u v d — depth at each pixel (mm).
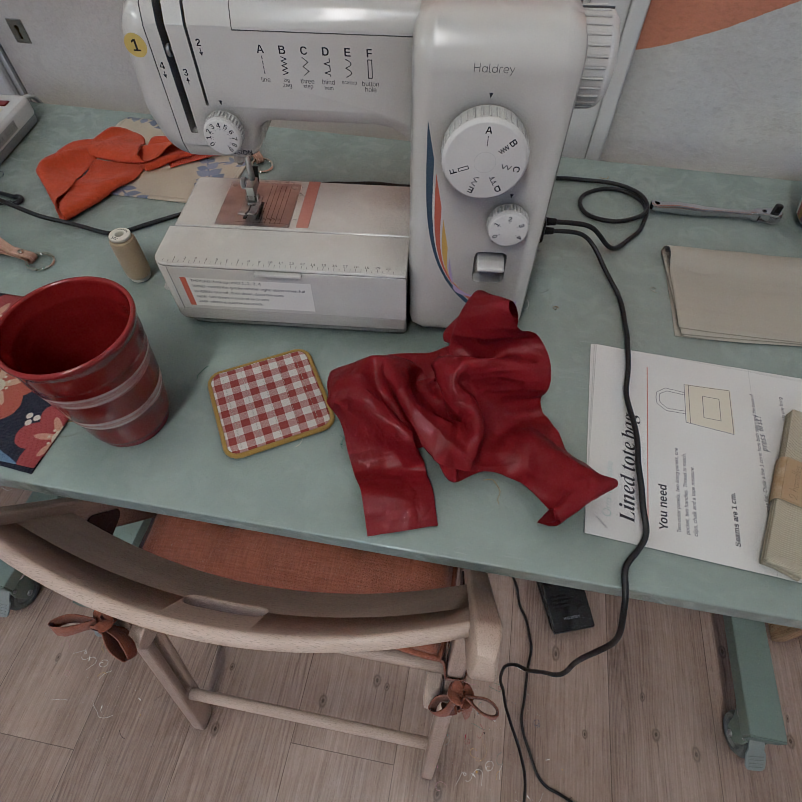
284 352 542
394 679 1040
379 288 500
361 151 761
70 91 859
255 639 398
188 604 440
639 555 430
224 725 995
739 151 748
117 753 969
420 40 341
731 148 747
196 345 553
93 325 456
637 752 975
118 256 572
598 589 425
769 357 548
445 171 380
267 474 469
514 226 419
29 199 692
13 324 408
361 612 453
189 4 359
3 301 582
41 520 496
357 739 983
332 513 448
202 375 531
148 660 758
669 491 460
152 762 962
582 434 494
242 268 492
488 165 373
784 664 1060
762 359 547
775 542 422
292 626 418
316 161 746
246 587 506
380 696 1023
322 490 460
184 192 699
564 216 679
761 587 416
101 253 633
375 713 1007
